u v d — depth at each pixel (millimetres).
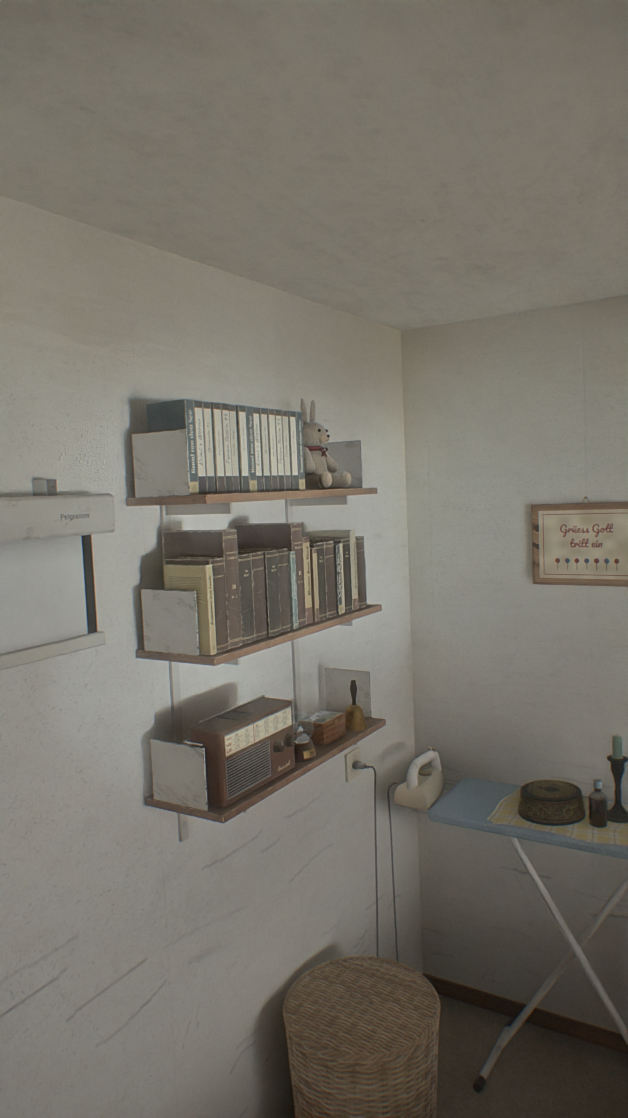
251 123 1161
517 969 2738
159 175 1335
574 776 2576
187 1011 1821
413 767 2504
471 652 2725
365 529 2546
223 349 1924
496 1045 2588
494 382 2601
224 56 980
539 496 2556
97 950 1589
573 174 1408
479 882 2785
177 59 982
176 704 1770
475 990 2817
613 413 2416
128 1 863
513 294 2294
